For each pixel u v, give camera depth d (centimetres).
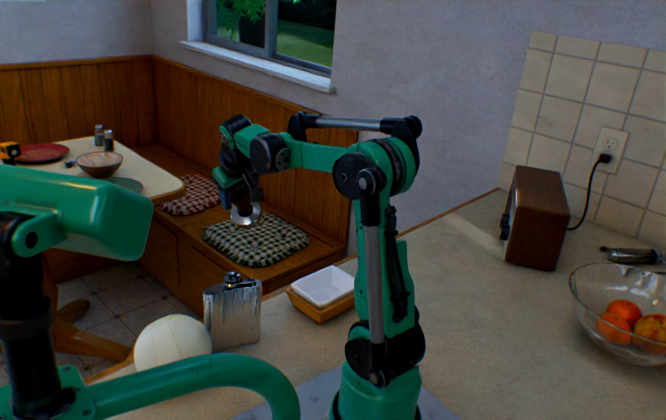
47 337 33.9
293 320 97.7
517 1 147.1
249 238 211.1
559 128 147.1
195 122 276.6
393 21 177.3
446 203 180.9
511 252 120.9
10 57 243.6
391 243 54.5
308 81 208.0
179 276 238.6
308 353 90.1
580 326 103.3
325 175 217.1
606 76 135.5
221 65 251.1
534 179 131.4
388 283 55.8
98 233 32.6
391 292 55.9
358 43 190.1
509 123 157.8
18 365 33.2
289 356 89.0
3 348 33.0
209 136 270.6
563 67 142.2
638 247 135.9
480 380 87.5
